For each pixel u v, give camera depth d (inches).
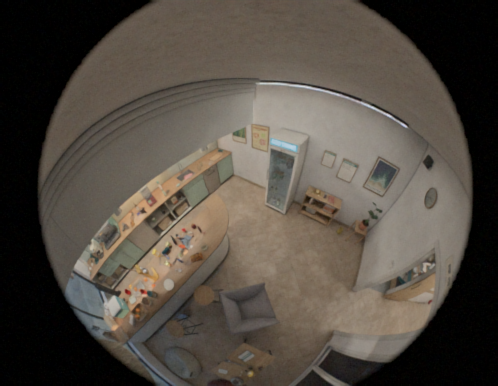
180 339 45.65
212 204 89.58
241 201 145.92
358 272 81.38
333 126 75.97
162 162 26.06
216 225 78.05
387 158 61.39
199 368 25.03
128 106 12.23
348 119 66.28
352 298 67.70
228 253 105.05
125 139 16.13
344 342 31.05
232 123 40.04
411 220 42.98
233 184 165.20
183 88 19.32
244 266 97.34
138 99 13.18
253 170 151.08
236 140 136.40
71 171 6.31
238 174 171.48
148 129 19.70
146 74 3.75
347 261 93.06
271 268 95.96
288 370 29.03
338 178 97.22
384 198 77.00
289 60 6.05
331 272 88.58
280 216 131.82
